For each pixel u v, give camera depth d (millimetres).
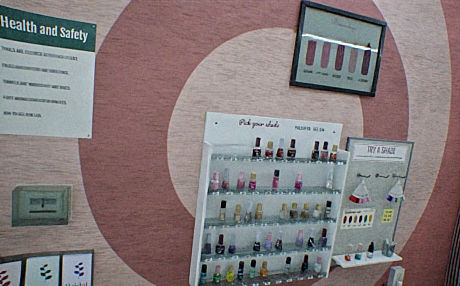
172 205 1169
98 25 972
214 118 1145
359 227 1511
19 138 954
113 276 1141
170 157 1131
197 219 1175
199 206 1158
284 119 1250
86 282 1088
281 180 1300
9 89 919
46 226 1028
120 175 1082
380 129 1459
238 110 1190
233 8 1110
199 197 1166
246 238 1293
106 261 1121
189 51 1084
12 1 889
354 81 1345
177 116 1112
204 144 1140
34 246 1027
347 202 1454
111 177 1073
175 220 1185
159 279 1208
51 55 940
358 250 1462
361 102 1389
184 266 1235
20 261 1001
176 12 1046
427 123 1565
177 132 1123
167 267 1210
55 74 953
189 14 1061
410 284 1760
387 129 1475
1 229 985
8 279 1001
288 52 1218
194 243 1198
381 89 1416
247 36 1147
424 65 1483
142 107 1065
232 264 1293
